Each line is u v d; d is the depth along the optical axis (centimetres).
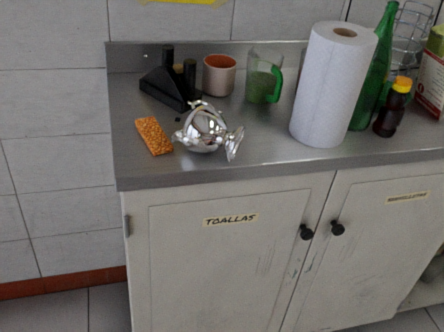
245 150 83.1
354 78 76.3
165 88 92.3
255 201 87.7
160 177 75.5
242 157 81.2
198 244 92.1
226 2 100.7
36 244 136.5
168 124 87.8
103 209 134.1
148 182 75.6
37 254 139.6
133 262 90.7
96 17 95.3
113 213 136.4
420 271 129.2
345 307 131.5
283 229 96.5
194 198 82.7
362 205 98.4
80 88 105.4
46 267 144.9
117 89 97.2
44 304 150.3
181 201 82.3
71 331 143.4
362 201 97.4
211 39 105.9
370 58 75.8
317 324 134.3
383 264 119.7
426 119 100.1
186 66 89.4
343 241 106.4
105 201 132.1
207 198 83.7
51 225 132.9
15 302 149.8
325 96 78.7
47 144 113.4
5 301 149.8
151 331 111.3
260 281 108.6
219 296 108.2
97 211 134.0
